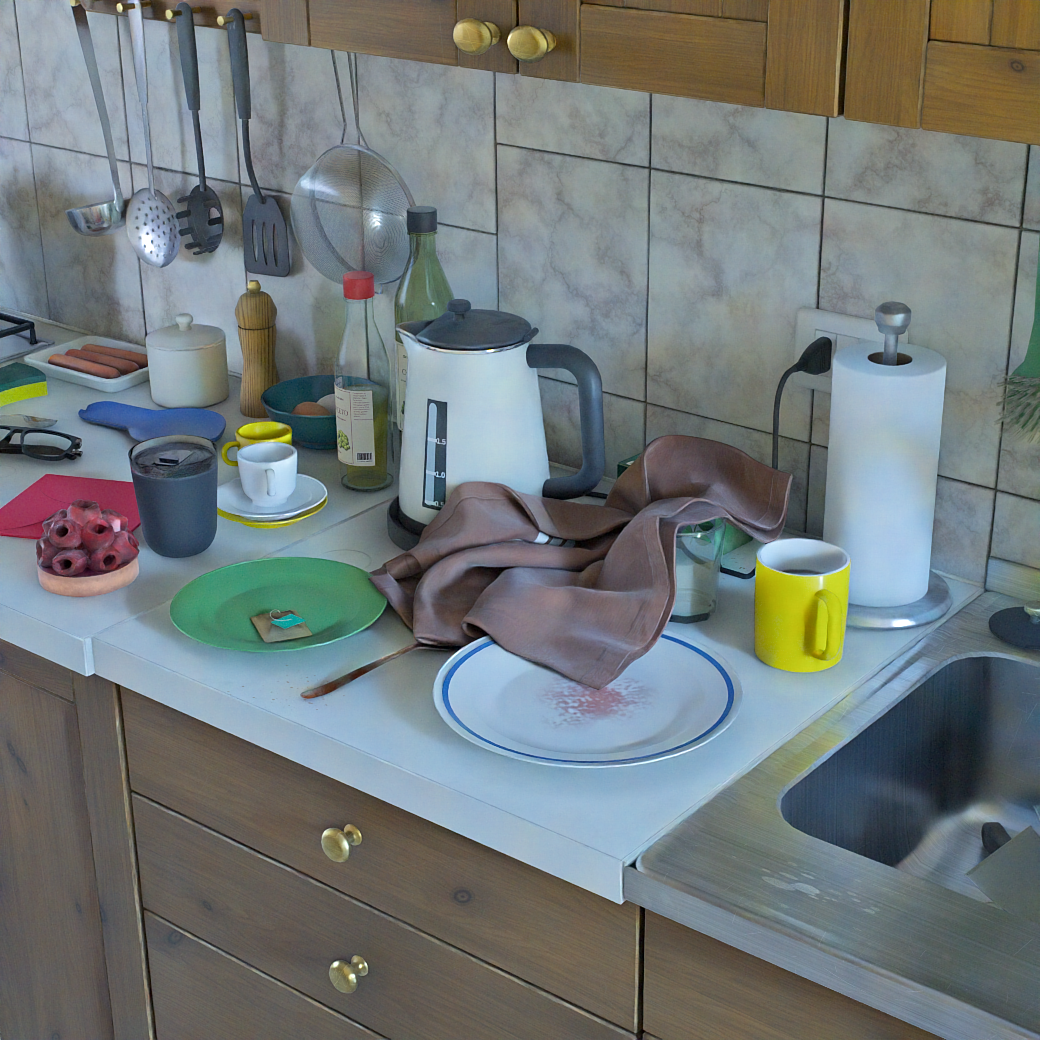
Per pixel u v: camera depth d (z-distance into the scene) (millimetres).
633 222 1944
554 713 1581
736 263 1881
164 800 1792
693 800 1471
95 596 1818
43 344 2512
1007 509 1777
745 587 1823
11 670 1885
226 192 2314
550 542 1841
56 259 2569
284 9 1693
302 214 2120
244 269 2339
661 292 1950
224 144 2289
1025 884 1497
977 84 1305
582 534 1835
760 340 1892
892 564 1734
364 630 1746
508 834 1463
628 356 2004
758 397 1915
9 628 1806
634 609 1688
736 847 1413
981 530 1802
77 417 2275
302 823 1667
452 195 2086
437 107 2060
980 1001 1241
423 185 2108
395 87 2088
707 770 1512
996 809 1737
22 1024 2119
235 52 2166
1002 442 1758
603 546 1825
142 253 2389
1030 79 1280
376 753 1541
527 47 1502
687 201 1894
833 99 1378
